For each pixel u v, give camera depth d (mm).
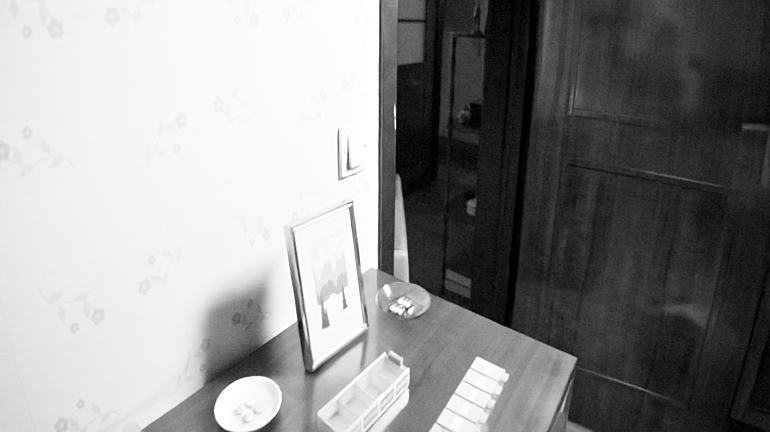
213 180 598
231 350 666
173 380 586
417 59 3804
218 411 549
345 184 839
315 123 747
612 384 1612
